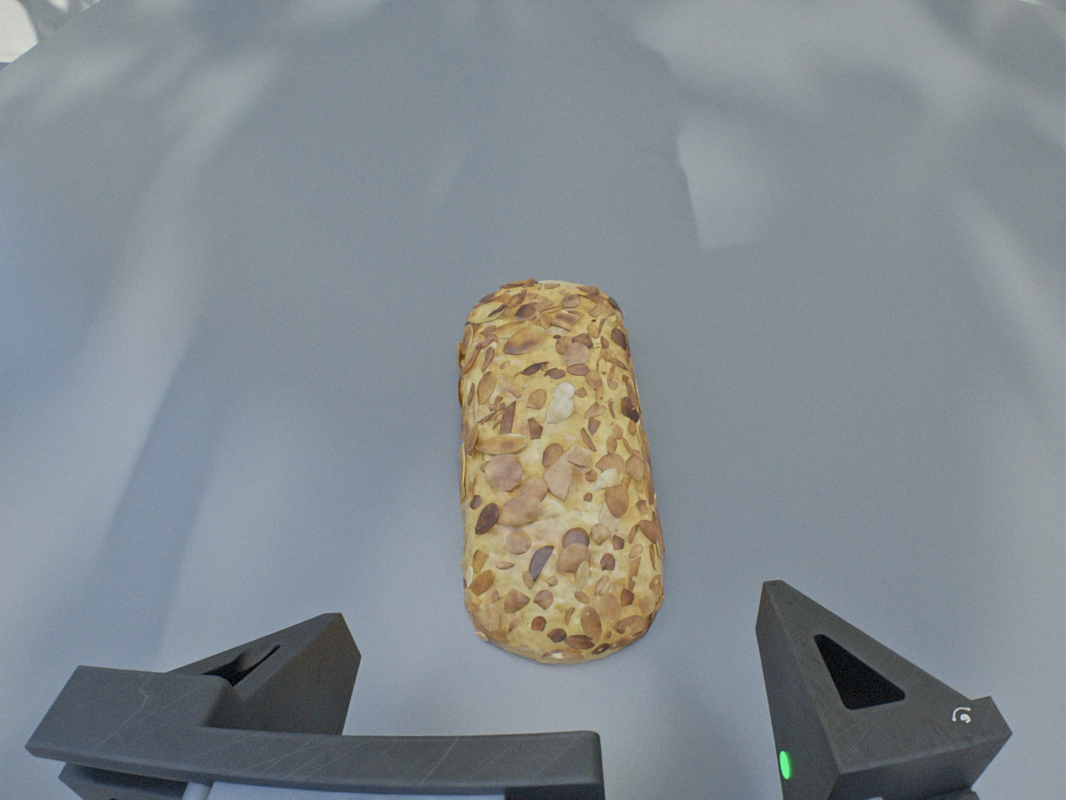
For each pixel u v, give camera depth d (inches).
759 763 6.34
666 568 7.67
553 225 11.03
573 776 2.47
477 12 16.01
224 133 13.62
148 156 13.48
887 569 7.41
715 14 15.42
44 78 17.32
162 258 11.37
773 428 8.62
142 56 16.92
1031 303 9.59
